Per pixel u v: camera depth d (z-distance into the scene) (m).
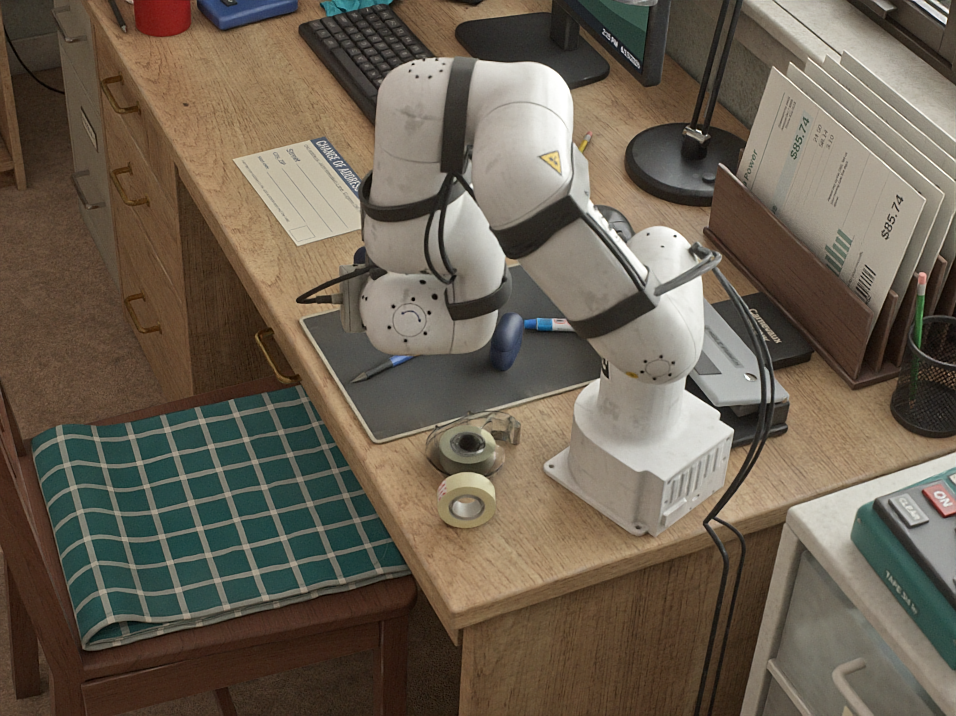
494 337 1.751
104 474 2.036
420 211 1.448
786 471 1.683
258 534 1.980
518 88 1.383
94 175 3.013
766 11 2.055
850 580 1.415
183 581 1.916
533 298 1.879
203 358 2.485
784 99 1.847
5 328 2.982
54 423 2.796
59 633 1.781
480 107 1.391
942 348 1.816
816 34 2.017
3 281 3.086
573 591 1.585
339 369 1.773
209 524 1.991
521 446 1.696
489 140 1.339
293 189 2.029
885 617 1.383
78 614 1.862
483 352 1.803
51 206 3.275
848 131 1.793
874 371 1.790
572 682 1.703
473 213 1.477
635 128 2.168
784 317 1.850
